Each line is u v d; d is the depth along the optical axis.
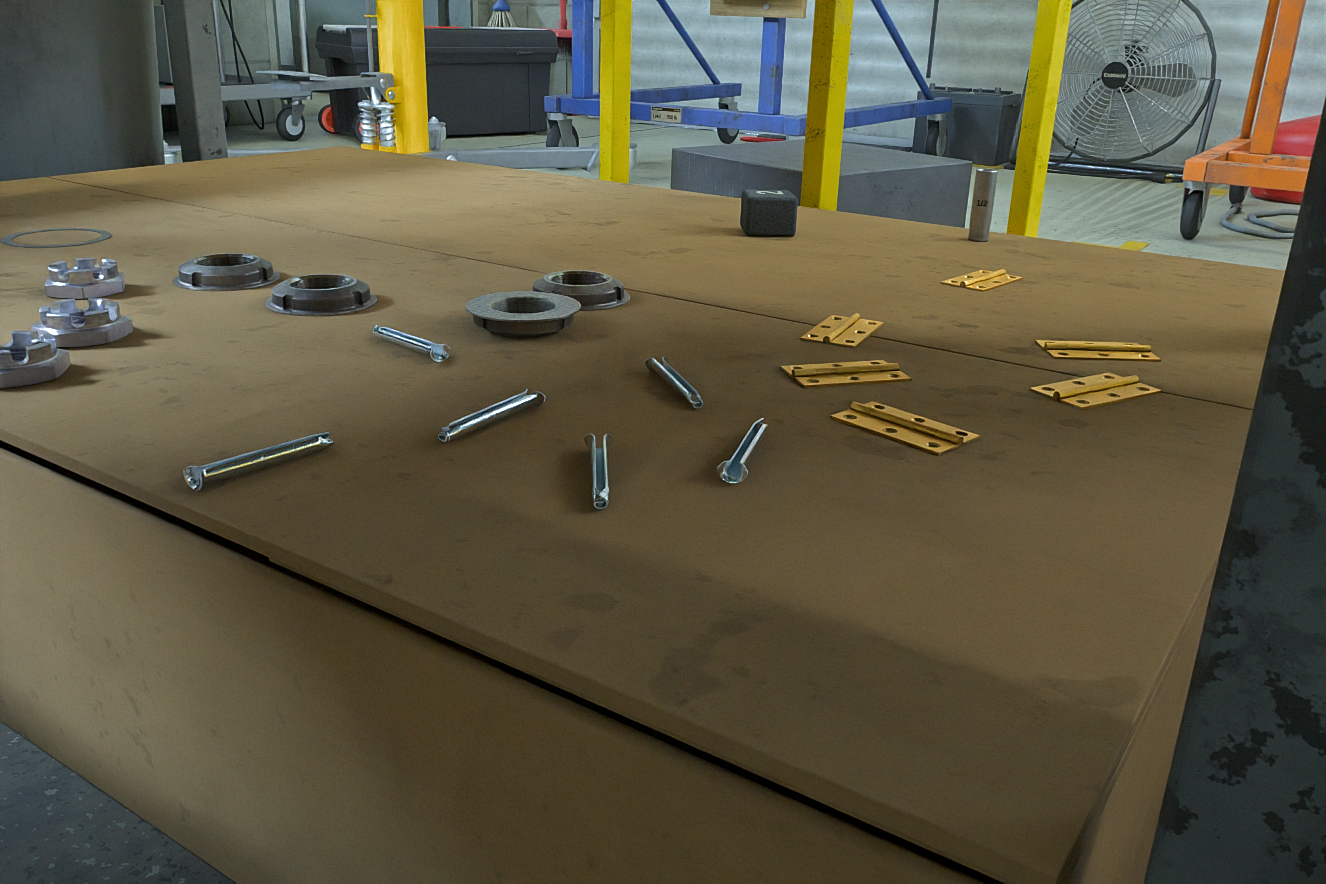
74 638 0.533
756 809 0.313
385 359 0.628
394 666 0.392
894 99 3.677
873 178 1.283
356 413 0.546
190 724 0.491
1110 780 0.307
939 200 1.368
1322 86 3.007
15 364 0.565
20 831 0.401
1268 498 0.221
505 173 1.314
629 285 0.808
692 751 0.604
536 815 0.370
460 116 3.603
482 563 0.404
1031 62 1.345
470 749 0.381
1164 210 2.650
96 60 1.325
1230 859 0.247
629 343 0.671
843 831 0.300
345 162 1.364
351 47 3.306
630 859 0.350
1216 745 0.241
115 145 1.371
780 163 1.317
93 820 0.407
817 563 0.411
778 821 0.310
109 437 0.508
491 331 0.677
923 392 0.599
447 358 0.633
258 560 0.879
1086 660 0.354
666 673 0.341
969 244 0.986
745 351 0.662
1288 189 2.117
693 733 0.319
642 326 0.707
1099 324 0.742
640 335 0.687
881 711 0.325
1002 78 3.464
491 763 0.376
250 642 0.443
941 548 0.425
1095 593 0.395
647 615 0.373
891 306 0.772
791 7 2.470
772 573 0.403
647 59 4.166
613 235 0.981
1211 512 0.463
